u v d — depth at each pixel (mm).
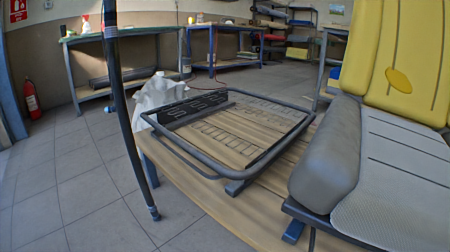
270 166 547
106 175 848
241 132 733
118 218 627
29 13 1072
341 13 4353
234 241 591
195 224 653
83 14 1611
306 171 234
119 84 405
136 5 2093
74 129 1267
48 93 1590
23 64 1228
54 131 1209
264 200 427
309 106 1857
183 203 747
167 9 2471
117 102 419
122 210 668
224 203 418
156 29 1834
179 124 743
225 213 391
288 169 533
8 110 880
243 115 880
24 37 1133
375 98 452
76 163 895
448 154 236
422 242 123
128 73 2061
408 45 356
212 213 400
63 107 1722
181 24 2761
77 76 1841
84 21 1659
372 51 423
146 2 2180
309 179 231
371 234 175
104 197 713
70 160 910
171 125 719
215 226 650
